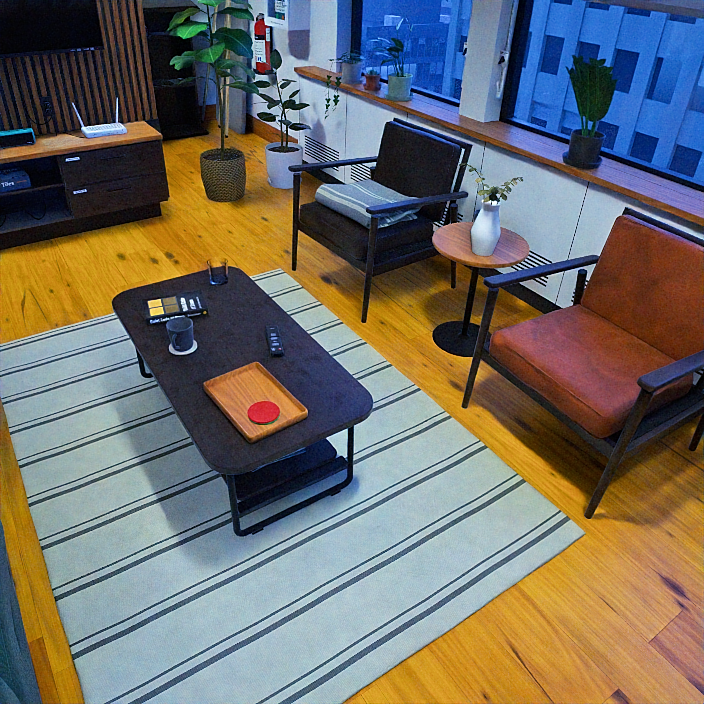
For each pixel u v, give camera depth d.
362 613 1.644
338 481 2.043
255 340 2.031
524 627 1.628
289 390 1.818
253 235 3.656
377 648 1.559
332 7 3.911
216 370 1.886
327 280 3.219
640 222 2.087
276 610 1.642
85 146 3.304
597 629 1.627
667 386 1.894
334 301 3.040
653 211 2.323
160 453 2.118
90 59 3.403
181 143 5.177
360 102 3.738
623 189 2.373
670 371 1.661
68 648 1.528
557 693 1.480
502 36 2.892
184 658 1.519
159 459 2.094
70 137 3.429
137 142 3.459
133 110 3.692
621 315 2.165
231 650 1.543
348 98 3.834
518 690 1.485
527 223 2.897
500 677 1.512
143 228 3.691
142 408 2.311
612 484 2.077
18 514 1.875
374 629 1.605
